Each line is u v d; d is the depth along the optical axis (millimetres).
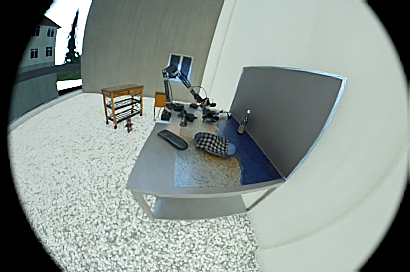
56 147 742
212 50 3572
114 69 3298
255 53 1435
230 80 2443
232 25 2641
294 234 481
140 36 2875
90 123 1718
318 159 529
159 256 522
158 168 568
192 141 893
